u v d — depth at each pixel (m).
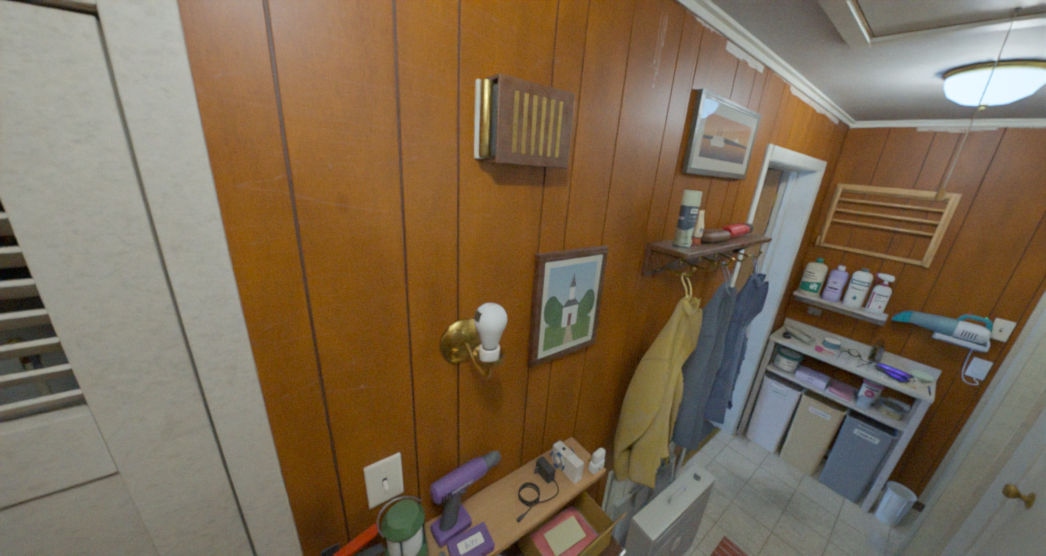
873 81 1.294
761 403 2.455
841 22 0.844
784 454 2.380
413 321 0.620
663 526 1.347
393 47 0.470
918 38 0.879
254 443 0.500
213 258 0.408
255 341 0.474
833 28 0.904
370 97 0.472
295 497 0.579
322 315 0.520
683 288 1.282
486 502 0.860
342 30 0.429
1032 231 1.597
